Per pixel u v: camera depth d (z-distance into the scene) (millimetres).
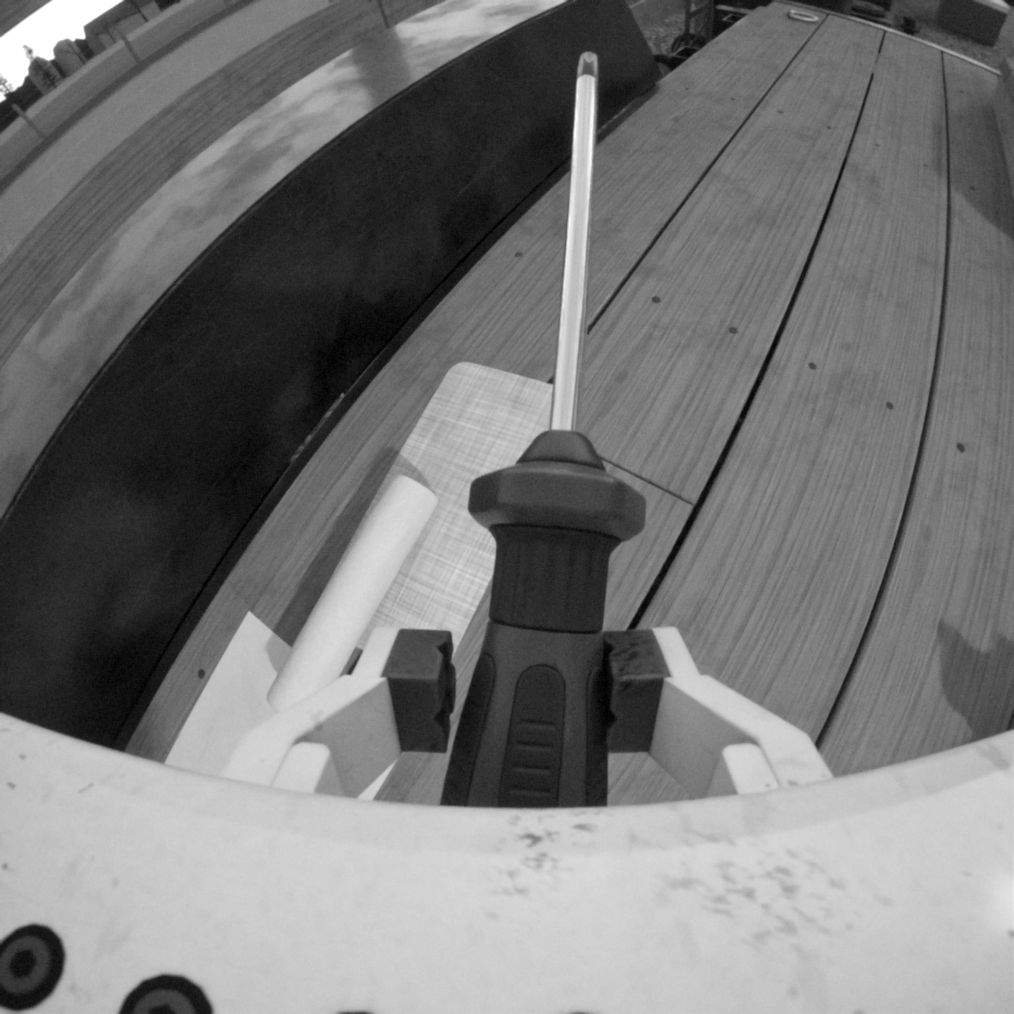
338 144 383
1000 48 1870
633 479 434
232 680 426
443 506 455
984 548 344
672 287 511
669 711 73
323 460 502
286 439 532
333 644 379
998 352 410
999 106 580
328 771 56
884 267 479
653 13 1411
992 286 444
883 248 491
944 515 364
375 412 513
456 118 478
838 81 685
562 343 92
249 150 416
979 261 462
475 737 75
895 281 468
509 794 69
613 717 79
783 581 376
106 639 411
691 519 975
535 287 543
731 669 358
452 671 93
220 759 397
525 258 566
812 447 413
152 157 564
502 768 71
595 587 80
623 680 74
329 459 501
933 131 589
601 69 631
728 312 486
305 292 453
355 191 433
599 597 82
